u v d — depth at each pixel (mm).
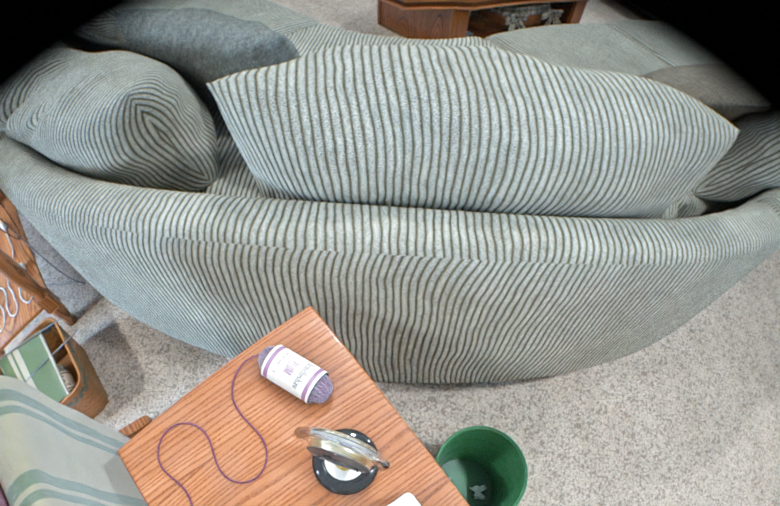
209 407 701
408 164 563
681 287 740
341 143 530
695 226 648
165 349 1335
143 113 590
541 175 557
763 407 1327
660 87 457
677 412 1320
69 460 714
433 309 787
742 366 1341
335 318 843
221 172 884
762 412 1325
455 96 473
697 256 655
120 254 728
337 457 593
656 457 1305
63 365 1330
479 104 479
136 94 539
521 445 1307
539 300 748
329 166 563
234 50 578
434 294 737
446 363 1032
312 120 503
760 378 1338
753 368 1341
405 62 457
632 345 1061
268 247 656
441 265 664
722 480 1300
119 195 647
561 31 976
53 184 657
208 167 841
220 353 1160
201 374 1326
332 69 468
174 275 763
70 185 655
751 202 769
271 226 636
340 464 626
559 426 1313
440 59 458
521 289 712
